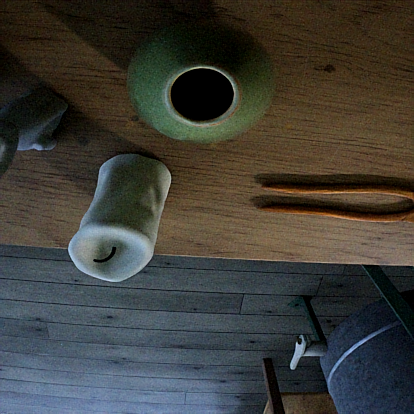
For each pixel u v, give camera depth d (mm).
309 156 308
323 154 307
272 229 340
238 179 316
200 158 306
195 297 1366
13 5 244
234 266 1304
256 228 339
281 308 1406
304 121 293
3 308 1376
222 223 335
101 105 283
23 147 257
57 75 270
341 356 803
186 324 1430
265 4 251
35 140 256
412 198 322
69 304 1369
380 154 308
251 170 312
